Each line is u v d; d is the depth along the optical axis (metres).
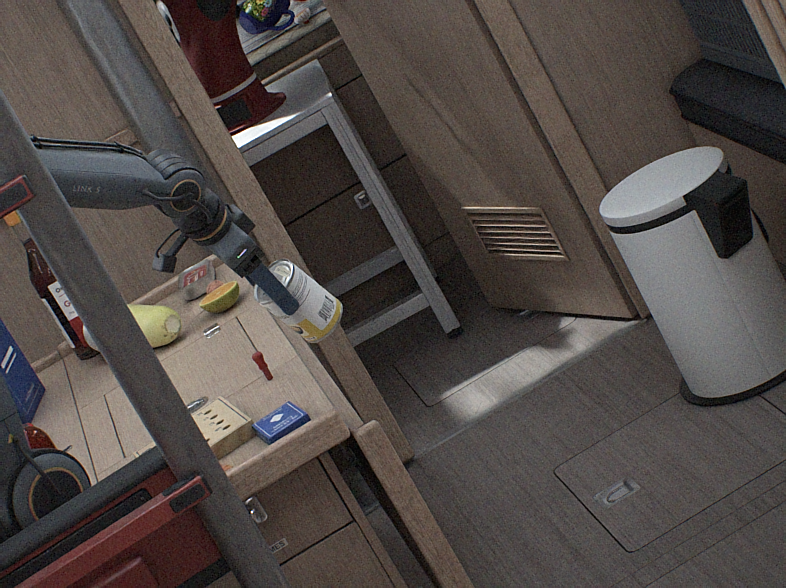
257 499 3.137
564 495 4.268
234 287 3.808
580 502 4.224
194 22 5.214
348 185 5.732
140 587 2.739
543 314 5.170
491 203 5.039
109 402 3.695
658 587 3.772
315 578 3.184
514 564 4.116
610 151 4.730
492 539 4.255
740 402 4.242
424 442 4.848
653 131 4.740
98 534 2.635
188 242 4.580
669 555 3.851
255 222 4.587
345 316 5.827
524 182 4.863
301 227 5.731
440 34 4.766
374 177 5.188
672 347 4.290
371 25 4.982
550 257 4.960
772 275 4.223
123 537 2.622
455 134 4.978
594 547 4.017
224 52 5.228
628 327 4.834
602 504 4.152
